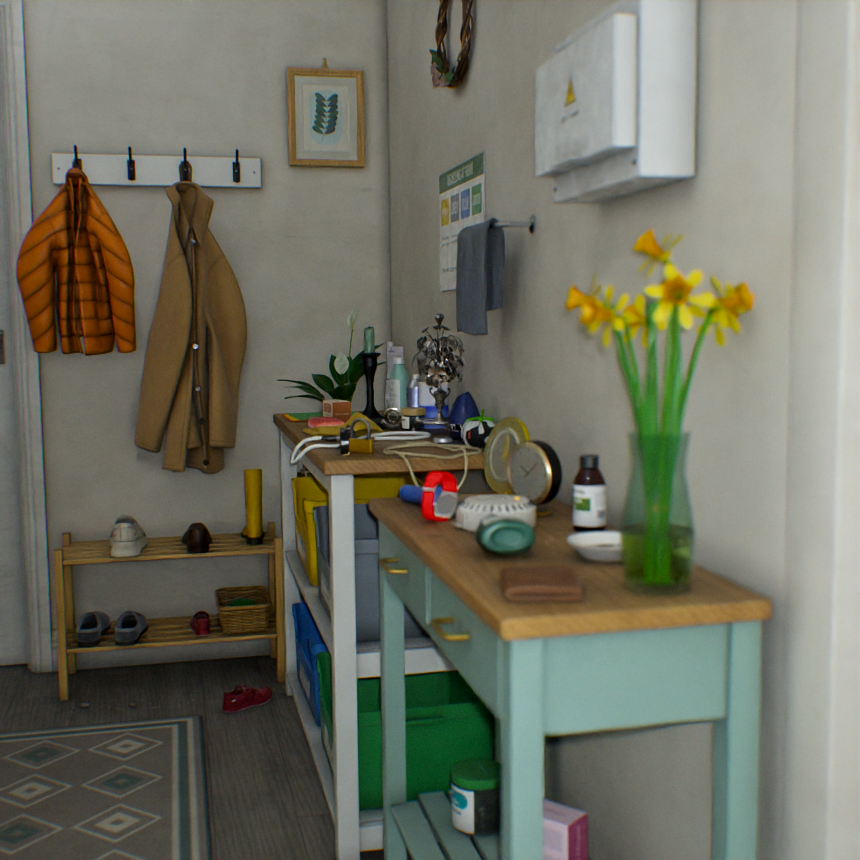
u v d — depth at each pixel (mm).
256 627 3307
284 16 3418
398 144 3373
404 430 2652
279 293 3497
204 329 3304
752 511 1360
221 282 3372
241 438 3514
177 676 3378
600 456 1844
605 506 1686
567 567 1379
